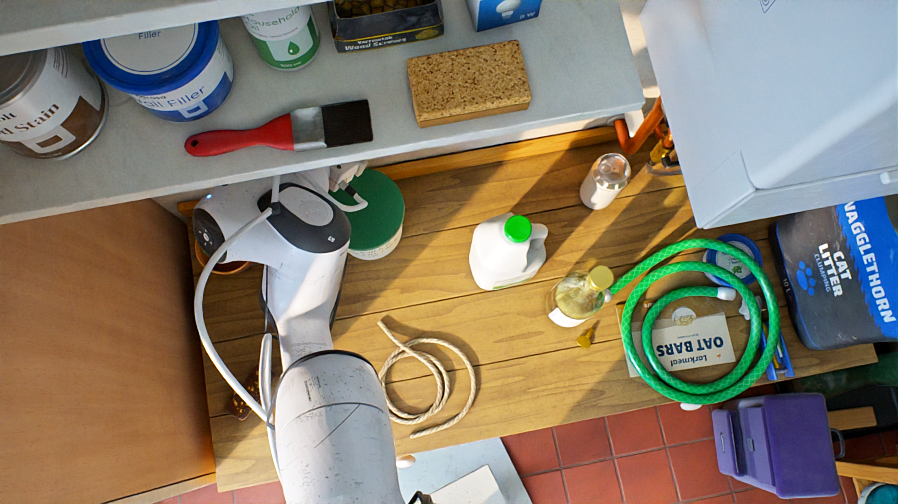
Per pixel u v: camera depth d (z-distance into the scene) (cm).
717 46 73.7
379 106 69.9
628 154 128.1
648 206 134.3
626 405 126.2
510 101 67.2
